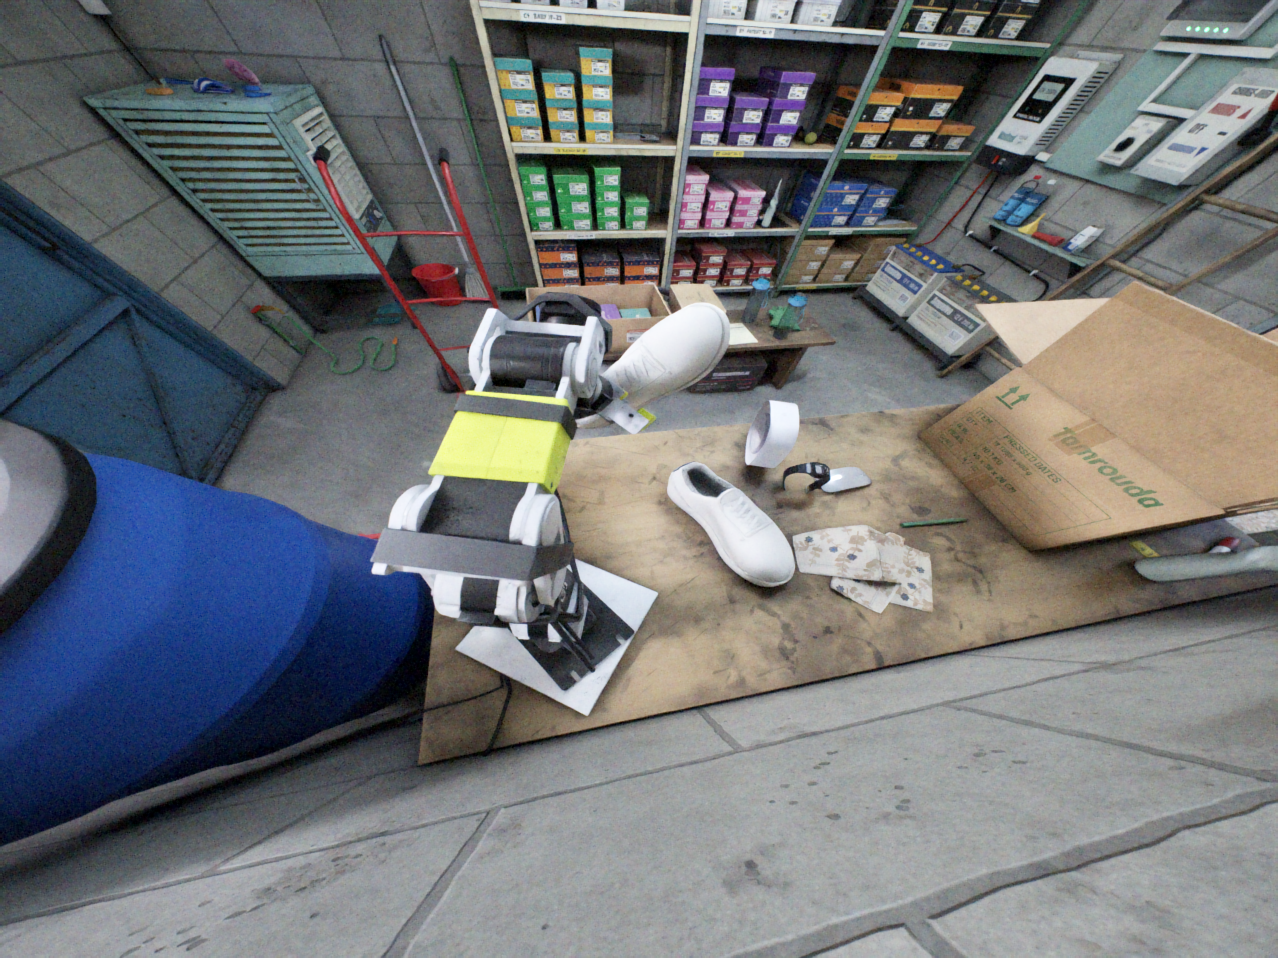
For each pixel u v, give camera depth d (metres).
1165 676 0.313
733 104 1.758
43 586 0.259
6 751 0.258
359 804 0.345
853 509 0.687
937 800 0.195
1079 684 0.330
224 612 0.371
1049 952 0.110
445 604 0.218
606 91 1.637
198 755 0.408
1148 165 1.485
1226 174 1.302
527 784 0.321
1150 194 1.562
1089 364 0.515
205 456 1.576
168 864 0.284
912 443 0.804
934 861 0.153
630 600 0.545
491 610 0.219
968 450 0.715
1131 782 0.182
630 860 0.189
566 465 0.720
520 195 1.935
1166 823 0.152
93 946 0.196
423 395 1.976
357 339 2.263
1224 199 1.316
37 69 1.190
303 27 1.525
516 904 0.171
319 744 0.735
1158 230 1.555
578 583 0.383
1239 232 1.389
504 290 2.559
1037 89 1.769
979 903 0.130
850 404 2.100
